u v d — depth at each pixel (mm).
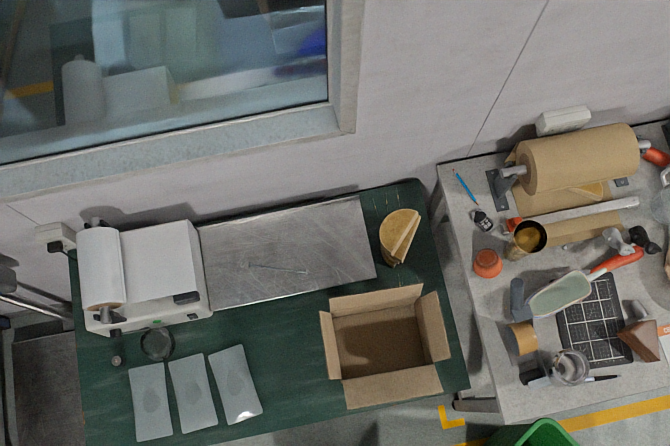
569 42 1245
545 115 1565
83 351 1717
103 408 1676
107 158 1394
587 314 1639
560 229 1703
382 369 1698
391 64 1185
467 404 2072
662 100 1665
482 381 2158
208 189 1601
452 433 2320
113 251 1494
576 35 1223
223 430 1660
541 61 1300
